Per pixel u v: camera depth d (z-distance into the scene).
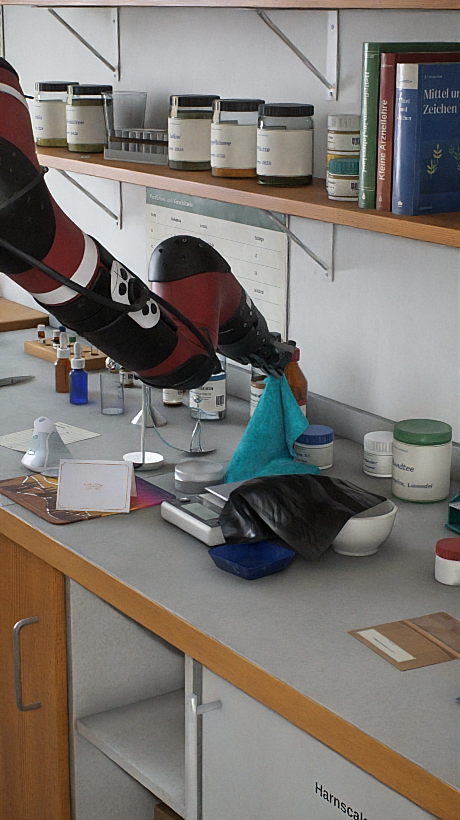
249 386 2.541
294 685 1.491
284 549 1.803
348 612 1.670
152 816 2.137
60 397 2.571
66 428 2.381
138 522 1.955
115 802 2.092
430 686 1.491
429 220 1.870
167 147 2.475
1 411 2.481
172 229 2.698
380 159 1.938
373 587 1.742
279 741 1.596
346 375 2.341
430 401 2.184
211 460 2.222
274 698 1.514
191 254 1.816
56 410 2.489
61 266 1.521
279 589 1.735
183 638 1.651
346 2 1.901
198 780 1.773
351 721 1.417
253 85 2.434
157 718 2.024
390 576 1.776
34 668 2.054
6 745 2.178
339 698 1.464
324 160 2.308
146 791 2.120
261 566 1.749
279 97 2.380
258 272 2.493
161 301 1.640
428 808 1.330
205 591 1.728
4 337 3.027
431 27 2.066
